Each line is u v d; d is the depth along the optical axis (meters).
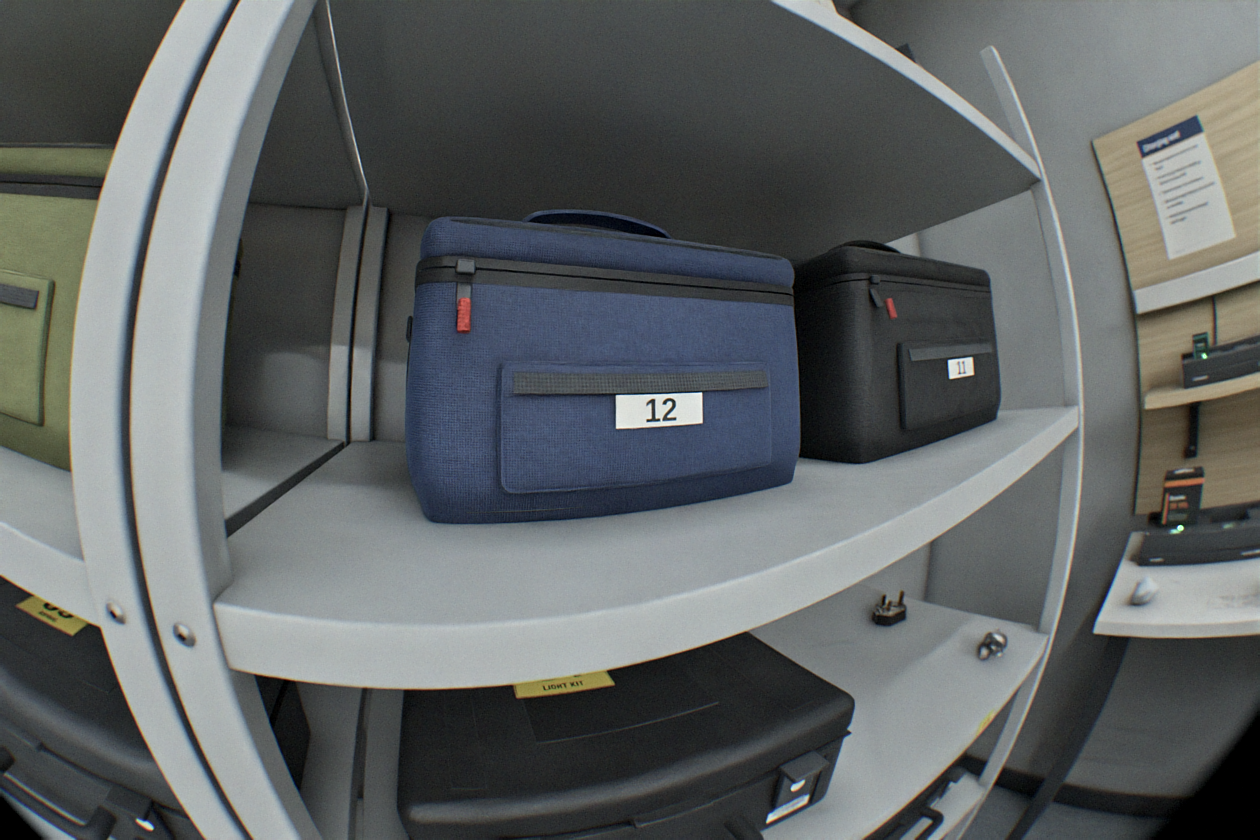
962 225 0.993
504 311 0.269
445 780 0.164
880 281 0.396
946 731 0.224
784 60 0.320
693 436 0.280
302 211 0.603
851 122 0.397
